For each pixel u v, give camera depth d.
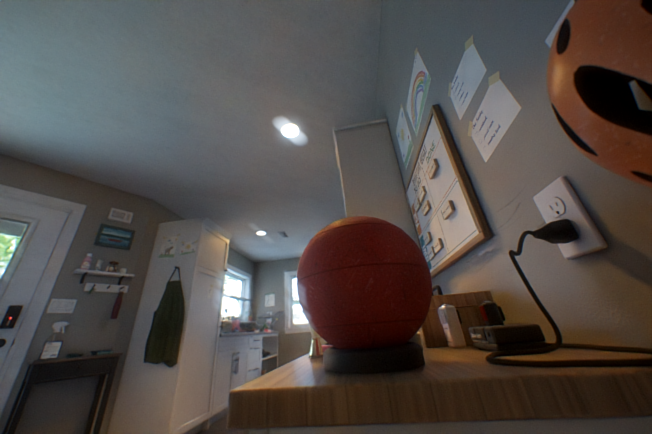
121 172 2.460
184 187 2.775
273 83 1.702
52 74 1.544
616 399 0.202
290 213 3.562
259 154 2.358
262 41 1.455
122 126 1.946
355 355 0.293
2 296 1.873
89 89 1.650
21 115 1.794
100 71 1.548
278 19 1.359
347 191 1.387
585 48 0.194
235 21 1.353
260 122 2.006
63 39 1.375
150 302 2.578
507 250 0.529
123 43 1.413
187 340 2.400
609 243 0.319
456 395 0.219
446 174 0.748
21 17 1.272
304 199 3.216
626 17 0.171
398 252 0.313
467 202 0.633
